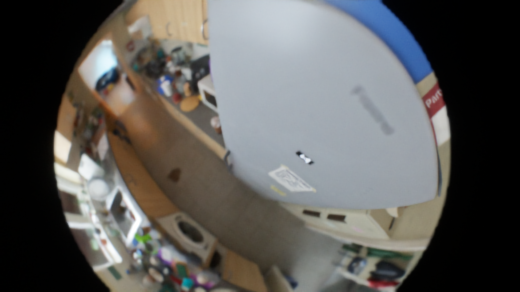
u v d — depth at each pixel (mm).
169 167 1629
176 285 445
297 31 84
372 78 70
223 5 80
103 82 1559
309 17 61
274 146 336
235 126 392
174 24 410
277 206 1670
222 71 214
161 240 595
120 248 375
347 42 61
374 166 144
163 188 1513
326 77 113
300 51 105
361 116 114
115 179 645
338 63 88
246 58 158
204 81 771
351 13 54
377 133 108
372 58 53
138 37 652
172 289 387
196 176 1656
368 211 349
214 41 152
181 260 570
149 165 1576
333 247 1493
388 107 74
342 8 57
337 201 337
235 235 1462
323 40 77
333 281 1175
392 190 129
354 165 183
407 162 78
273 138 307
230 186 1682
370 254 834
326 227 1062
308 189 418
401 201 113
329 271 1294
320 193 378
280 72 149
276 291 803
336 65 92
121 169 782
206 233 1329
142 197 835
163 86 858
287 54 119
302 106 175
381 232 331
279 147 323
